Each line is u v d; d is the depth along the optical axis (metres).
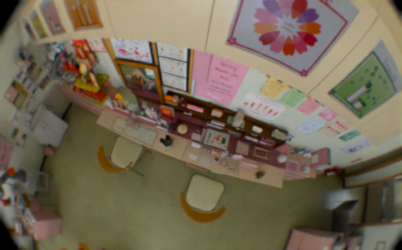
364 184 1.506
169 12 0.460
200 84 1.168
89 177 1.678
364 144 0.940
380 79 0.267
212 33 0.524
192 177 1.594
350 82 0.417
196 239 1.579
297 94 0.874
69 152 1.748
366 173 1.564
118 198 1.659
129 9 0.448
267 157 1.499
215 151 1.386
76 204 1.395
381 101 0.339
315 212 1.888
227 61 0.866
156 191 1.827
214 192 1.541
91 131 2.017
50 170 1.462
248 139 1.565
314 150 1.536
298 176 1.662
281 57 0.520
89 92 1.342
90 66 1.031
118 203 1.624
